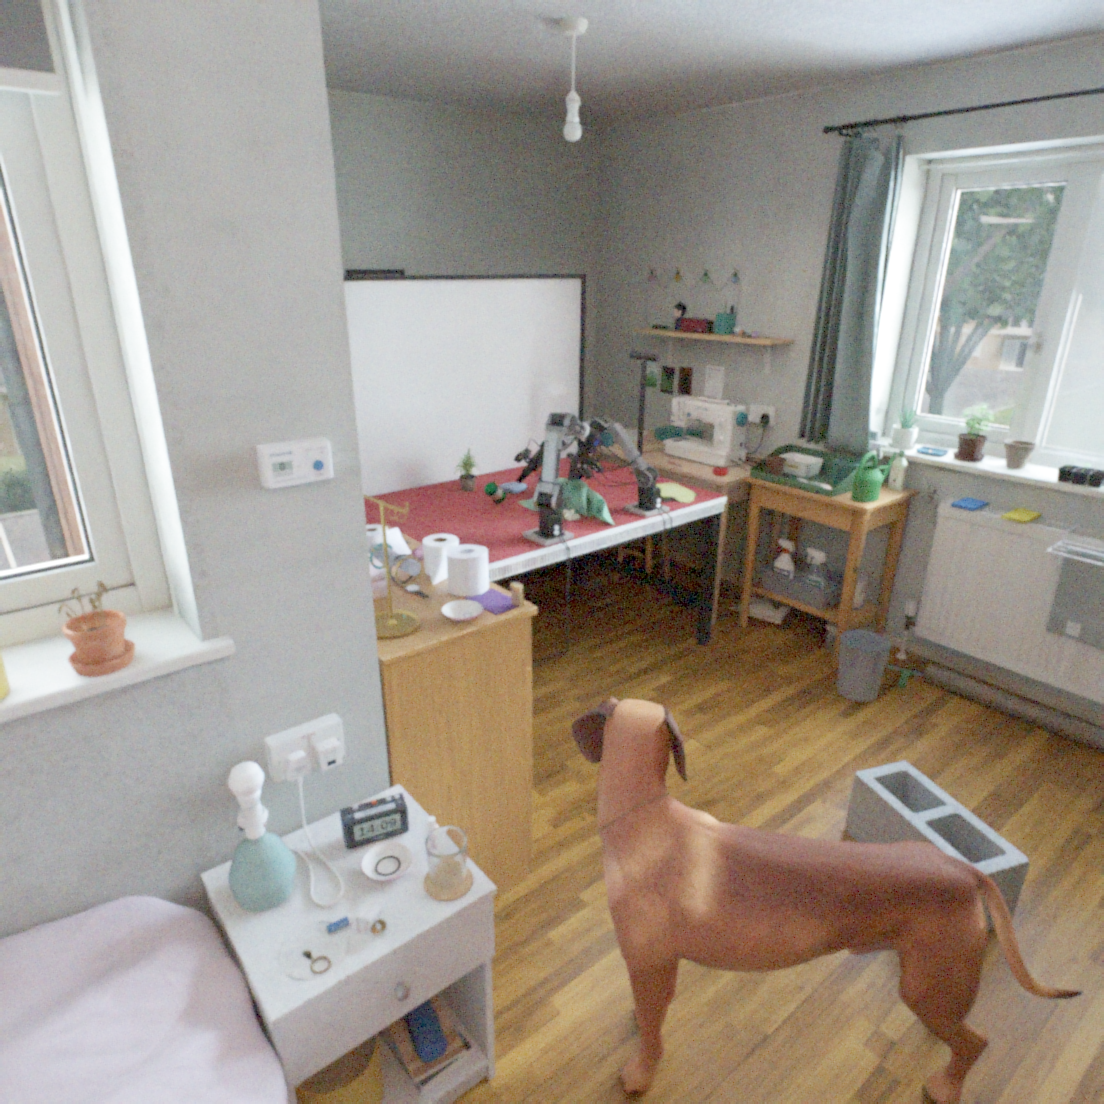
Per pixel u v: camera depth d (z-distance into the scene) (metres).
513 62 2.786
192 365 1.185
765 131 3.388
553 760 2.651
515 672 1.864
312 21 1.152
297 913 1.349
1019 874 1.930
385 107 3.385
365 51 2.647
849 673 2.989
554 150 4.000
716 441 3.551
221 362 1.211
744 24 2.335
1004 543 2.864
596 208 4.282
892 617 3.442
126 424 1.328
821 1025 1.731
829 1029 1.722
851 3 2.144
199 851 1.438
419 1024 1.578
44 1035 1.115
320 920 1.335
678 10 2.208
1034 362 2.956
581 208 4.217
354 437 1.394
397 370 3.107
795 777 2.567
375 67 2.864
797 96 3.236
